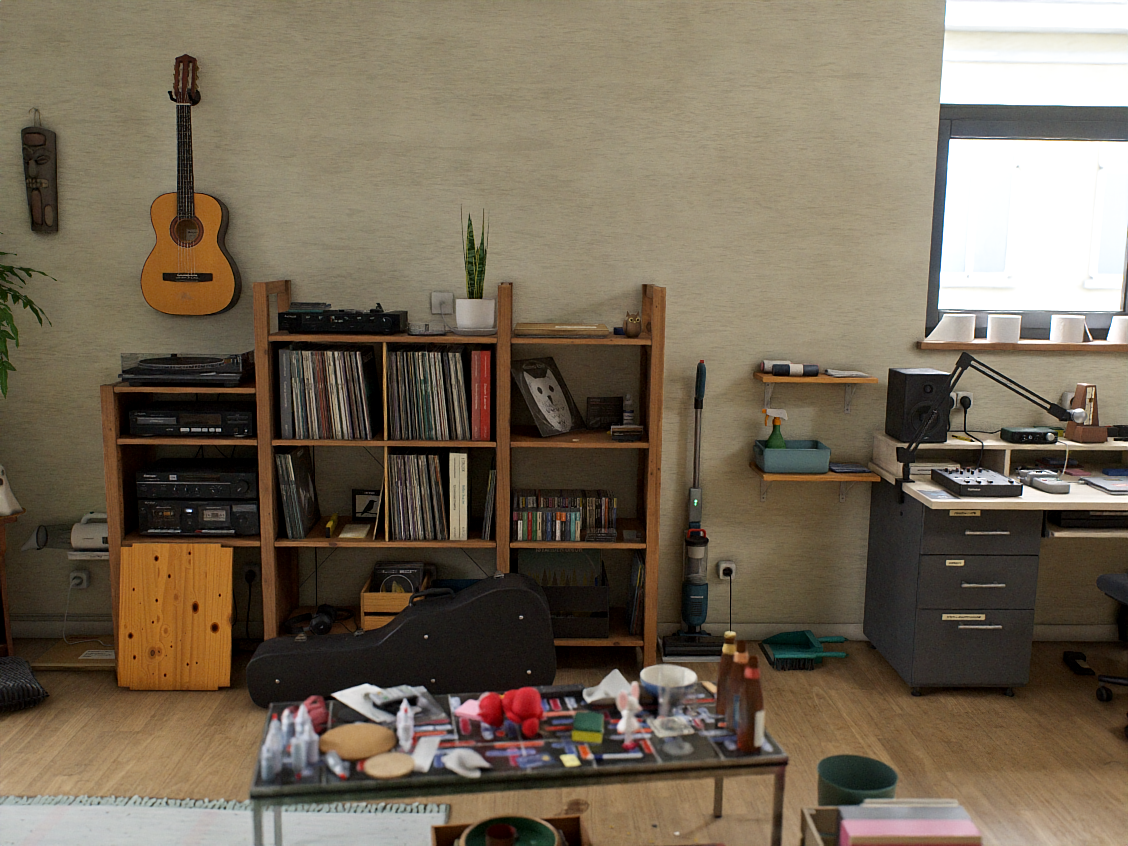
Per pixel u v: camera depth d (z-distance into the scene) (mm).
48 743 3443
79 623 4362
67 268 4150
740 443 4324
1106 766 3377
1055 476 3884
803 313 4247
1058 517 3805
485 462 4310
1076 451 4363
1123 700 3886
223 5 4012
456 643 3714
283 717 2660
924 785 3241
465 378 3968
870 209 4189
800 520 4380
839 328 4260
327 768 2453
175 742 3461
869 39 4088
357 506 4206
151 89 4053
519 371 4014
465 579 4289
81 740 3467
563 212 4162
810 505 4371
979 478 3796
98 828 2933
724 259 4206
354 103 4079
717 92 4105
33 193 4032
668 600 4420
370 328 3870
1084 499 3689
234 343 4211
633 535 3992
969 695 3913
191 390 3809
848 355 4278
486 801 3114
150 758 3350
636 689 2601
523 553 4180
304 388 3854
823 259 4215
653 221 4176
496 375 3838
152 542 3893
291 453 3917
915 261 4225
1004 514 3754
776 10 4063
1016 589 3799
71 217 4120
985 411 4327
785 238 4199
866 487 4365
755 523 4378
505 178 4136
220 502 3934
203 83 4054
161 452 4272
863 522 4388
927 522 3752
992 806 3121
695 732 2670
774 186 4166
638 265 4201
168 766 3300
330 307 4004
